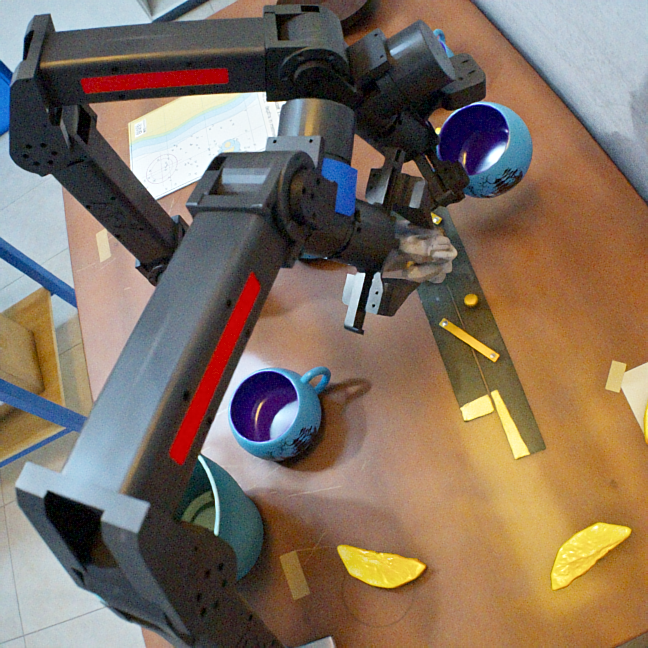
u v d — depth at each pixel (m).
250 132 0.967
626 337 0.656
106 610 1.691
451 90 0.559
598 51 0.656
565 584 0.567
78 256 0.995
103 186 0.594
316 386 0.744
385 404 0.722
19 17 2.391
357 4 1.018
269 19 0.484
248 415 0.761
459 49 0.903
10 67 2.568
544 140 0.791
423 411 0.703
